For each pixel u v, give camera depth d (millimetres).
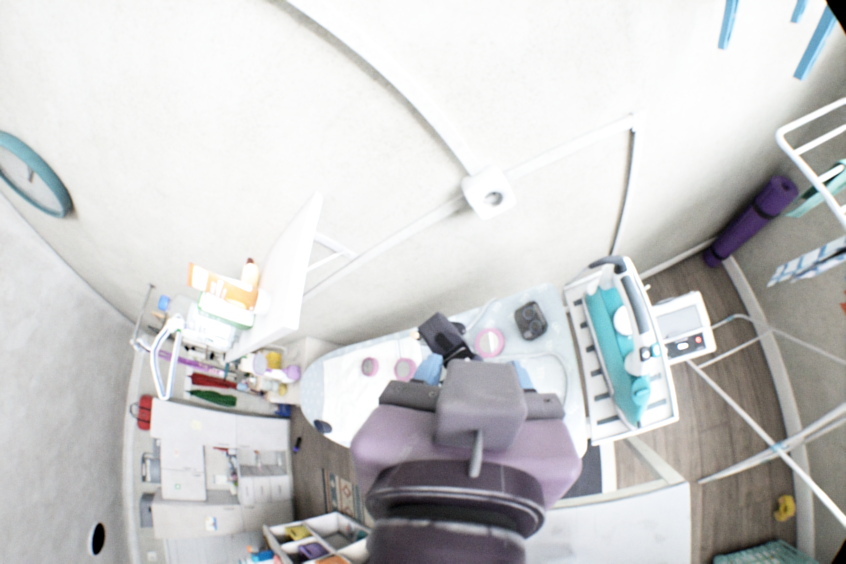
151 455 1023
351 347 760
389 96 203
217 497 1344
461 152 270
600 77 114
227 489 1628
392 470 57
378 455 63
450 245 491
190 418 1547
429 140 265
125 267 410
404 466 55
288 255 302
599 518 116
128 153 140
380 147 275
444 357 169
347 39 124
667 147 144
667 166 176
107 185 157
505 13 88
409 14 105
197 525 826
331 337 1153
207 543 868
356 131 248
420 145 273
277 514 1661
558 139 227
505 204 319
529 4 70
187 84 112
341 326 981
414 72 173
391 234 452
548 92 165
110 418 664
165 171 208
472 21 105
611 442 455
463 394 66
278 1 71
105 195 170
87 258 292
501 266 576
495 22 101
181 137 173
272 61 133
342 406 686
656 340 192
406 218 413
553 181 305
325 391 777
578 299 340
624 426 186
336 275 565
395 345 622
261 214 364
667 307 332
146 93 87
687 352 239
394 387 106
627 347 196
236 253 460
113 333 867
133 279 490
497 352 403
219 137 202
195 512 920
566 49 102
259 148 241
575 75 128
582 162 252
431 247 497
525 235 453
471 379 75
